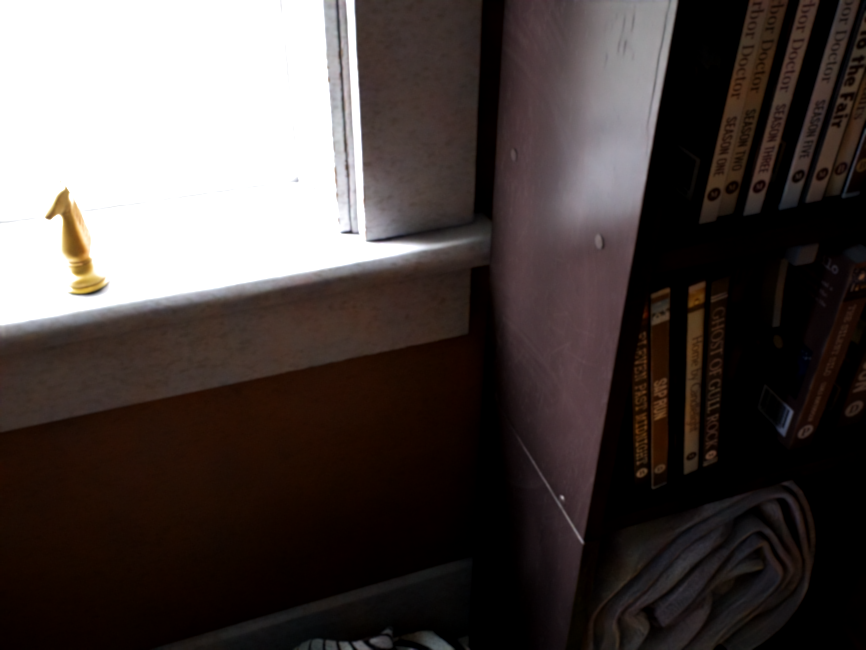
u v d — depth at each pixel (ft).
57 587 2.621
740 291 2.051
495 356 2.338
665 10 1.293
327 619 3.096
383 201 2.151
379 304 2.335
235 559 2.819
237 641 3.003
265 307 2.216
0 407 2.124
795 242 1.657
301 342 2.321
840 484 2.533
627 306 1.594
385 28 1.897
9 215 2.419
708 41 1.480
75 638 2.778
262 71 2.415
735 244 1.605
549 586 2.282
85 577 2.637
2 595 2.564
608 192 1.564
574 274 1.766
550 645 2.369
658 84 1.347
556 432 2.026
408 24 1.910
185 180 2.531
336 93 2.015
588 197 1.642
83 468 2.393
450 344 2.590
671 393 1.987
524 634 2.579
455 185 2.196
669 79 1.332
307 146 2.470
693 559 2.296
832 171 1.669
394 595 3.160
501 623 2.795
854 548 2.532
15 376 2.088
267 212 2.434
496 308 2.255
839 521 2.570
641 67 1.383
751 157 1.581
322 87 2.050
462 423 2.811
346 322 2.333
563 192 1.741
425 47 1.954
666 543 2.266
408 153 2.097
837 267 1.898
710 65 1.487
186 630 2.942
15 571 2.527
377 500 2.889
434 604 3.258
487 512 2.700
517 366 2.190
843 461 2.198
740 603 2.508
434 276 2.344
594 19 1.495
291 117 2.522
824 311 1.963
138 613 2.811
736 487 2.100
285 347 2.312
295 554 2.906
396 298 2.343
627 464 2.029
